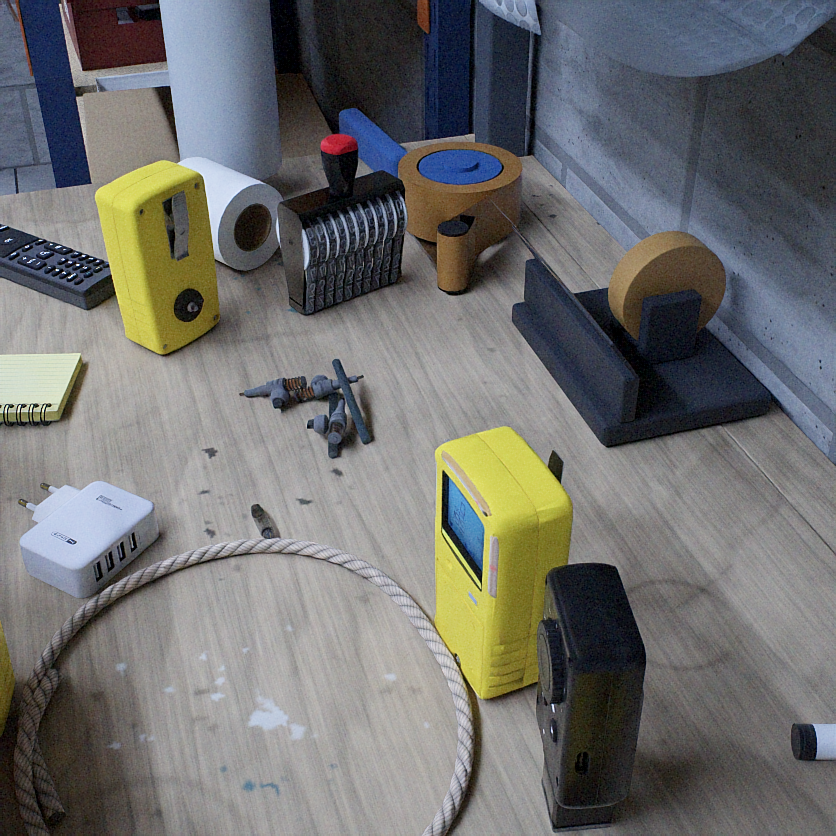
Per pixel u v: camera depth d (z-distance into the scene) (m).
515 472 0.551
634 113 0.960
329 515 0.727
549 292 0.845
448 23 1.265
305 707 0.605
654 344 0.816
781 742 0.585
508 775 0.570
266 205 0.966
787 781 0.567
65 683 0.618
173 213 0.814
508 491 0.541
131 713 0.602
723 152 0.838
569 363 0.829
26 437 0.794
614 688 0.466
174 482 0.754
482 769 0.573
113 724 0.596
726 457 0.773
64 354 0.862
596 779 0.499
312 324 0.911
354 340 0.892
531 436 0.793
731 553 0.698
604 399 0.785
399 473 0.761
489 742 0.586
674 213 0.926
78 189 1.112
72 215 1.067
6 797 0.561
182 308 0.861
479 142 1.174
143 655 0.634
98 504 0.699
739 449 0.780
